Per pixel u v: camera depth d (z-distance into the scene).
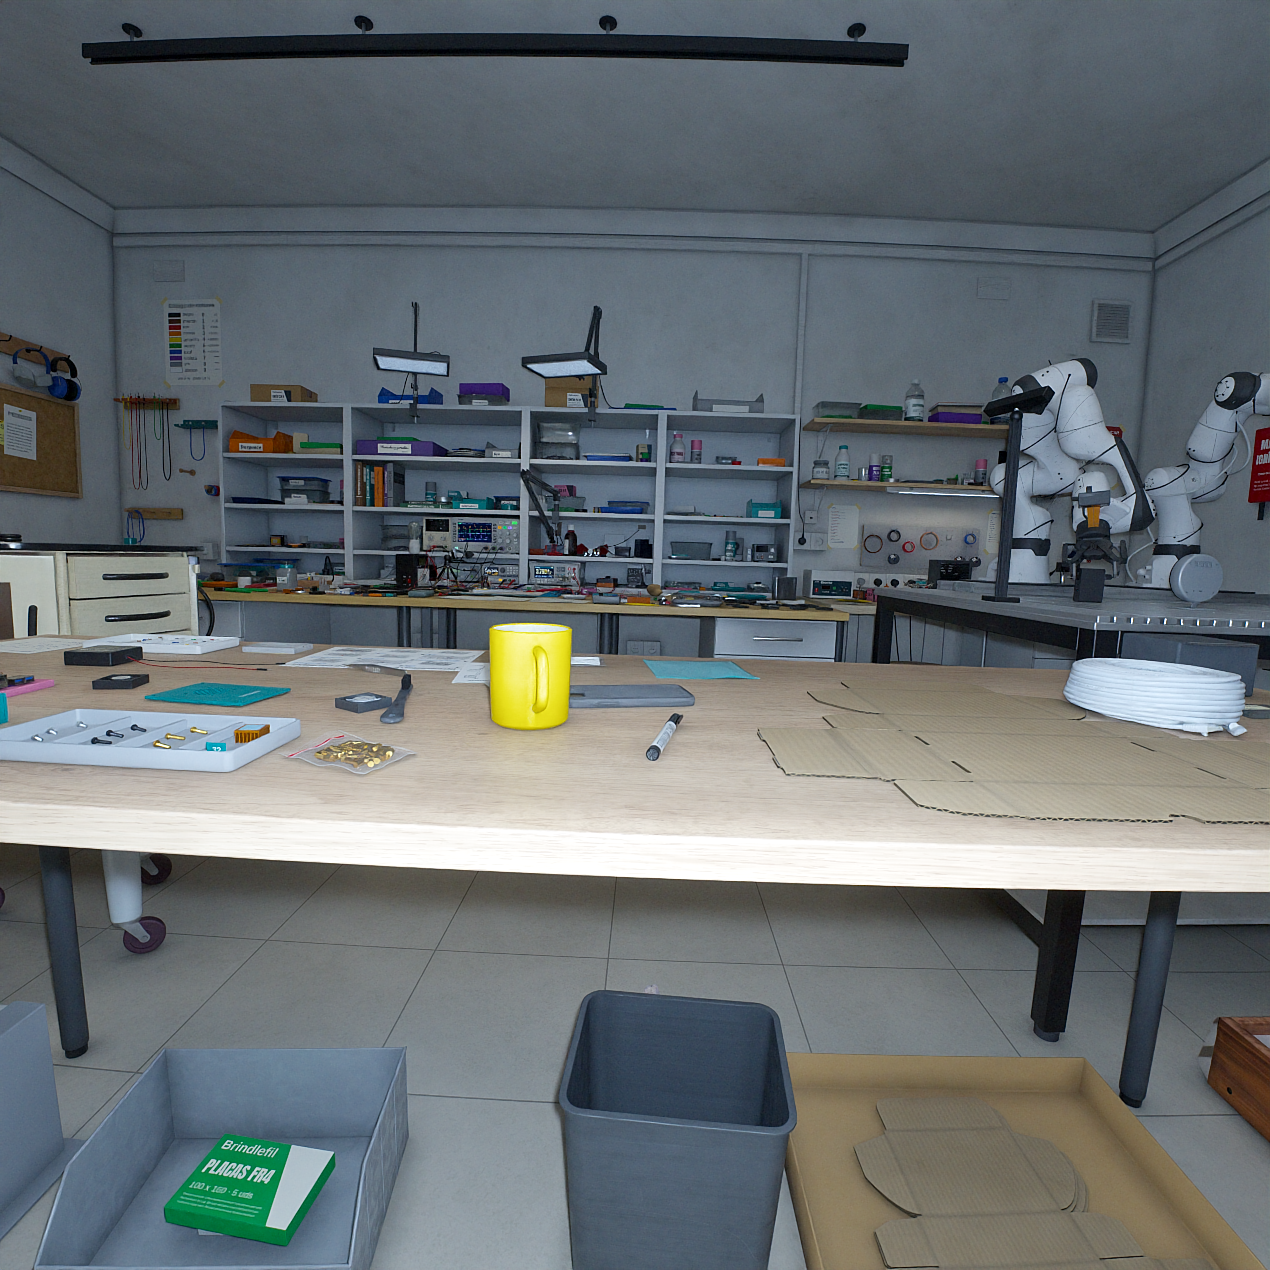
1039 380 1.713
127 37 1.938
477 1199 0.878
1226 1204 0.875
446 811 0.403
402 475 2.973
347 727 0.583
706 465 2.795
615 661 1.003
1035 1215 0.853
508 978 1.363
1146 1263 0.784
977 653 3.056
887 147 2.428
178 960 1.366
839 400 3.112
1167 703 0.660
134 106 2.267
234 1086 0.936
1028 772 0.505
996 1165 0.930
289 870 1.782
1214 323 2.667
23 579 1.088
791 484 2.815
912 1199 0.878
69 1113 0.970
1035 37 1.856
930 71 2.024
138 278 3.103
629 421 2.942
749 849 0.378
